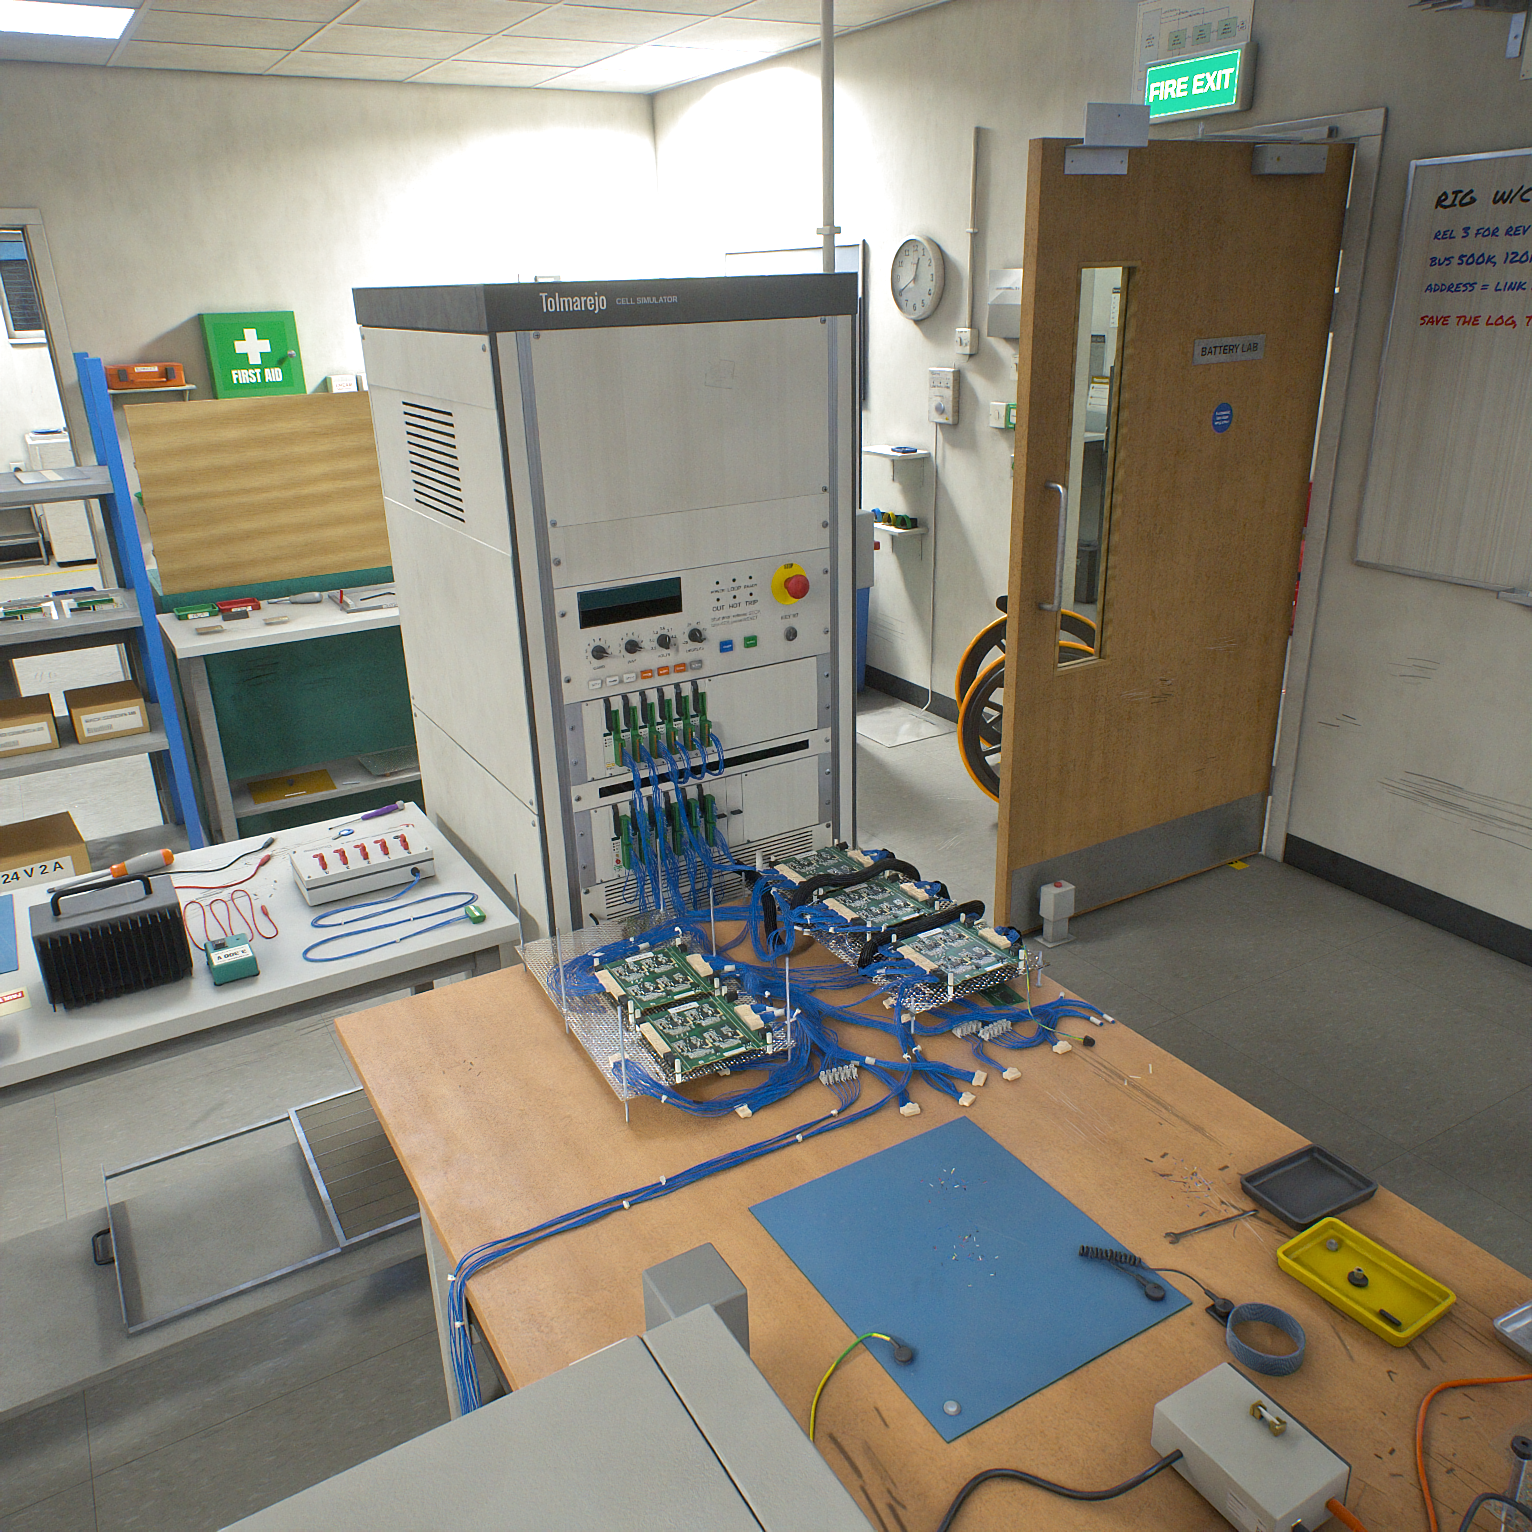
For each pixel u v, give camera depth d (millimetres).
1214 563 3462
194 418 3714
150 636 3390
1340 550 3526
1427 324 3176
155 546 3763
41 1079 1737
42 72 5083
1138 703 3477
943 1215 1347
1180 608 3448
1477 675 3264
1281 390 3390
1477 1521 1015
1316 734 3716
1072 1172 1408
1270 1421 1030
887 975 1745
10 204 5154
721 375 1872
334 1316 2305
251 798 3870
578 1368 384
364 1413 2106
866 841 4150
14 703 3509
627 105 6266
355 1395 2140
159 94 5295
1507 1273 1256
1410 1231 1311
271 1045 3136
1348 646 3566
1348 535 3496
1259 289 3237
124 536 3289
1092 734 3421
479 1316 1257
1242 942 3461
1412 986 3231
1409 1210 1340
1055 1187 1386
